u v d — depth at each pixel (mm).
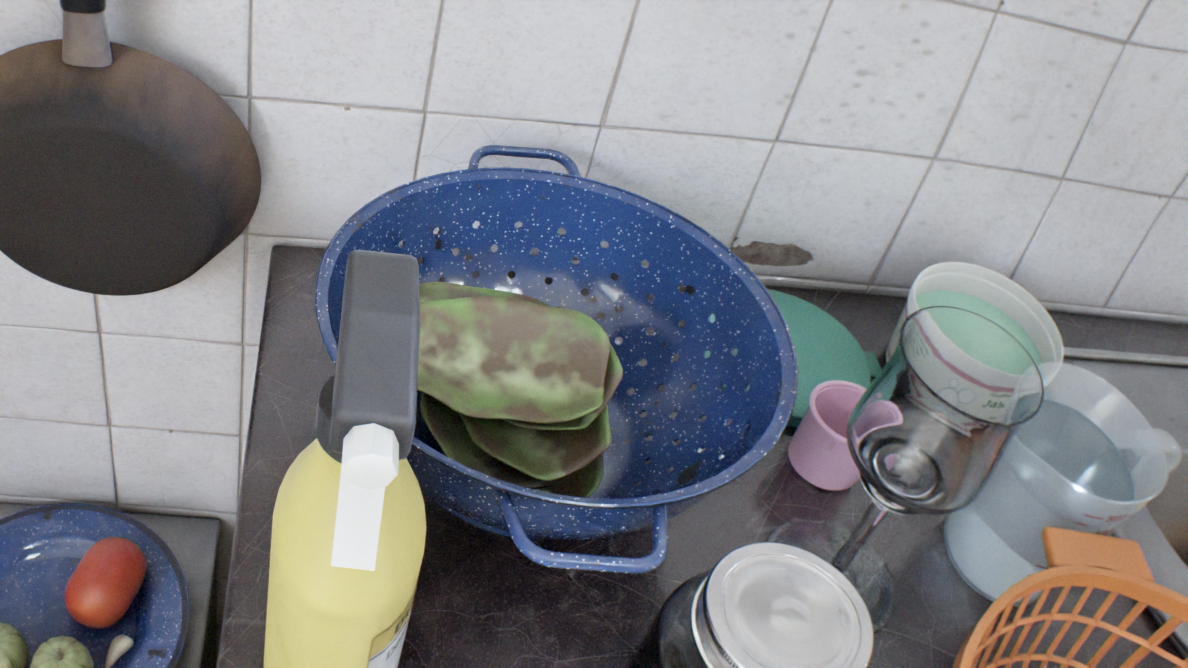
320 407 347
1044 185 642
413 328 306
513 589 518
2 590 855
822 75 603
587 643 498
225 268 728
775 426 467
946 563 541
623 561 407
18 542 875
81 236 644
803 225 678
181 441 861
